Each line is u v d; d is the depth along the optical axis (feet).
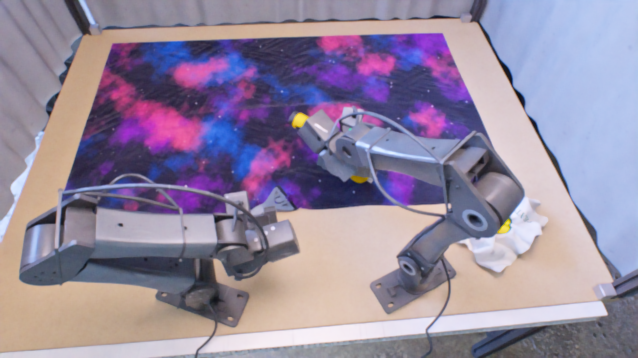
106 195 1.800
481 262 2.919
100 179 3.284
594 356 4.990
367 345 5.007
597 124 3.036
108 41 4.327
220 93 3.900
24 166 3.299
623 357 4.990
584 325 5.212
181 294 2.365
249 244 2.266
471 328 2.686
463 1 4.581
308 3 4.501
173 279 2.173
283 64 4.170
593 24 3.019
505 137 3.672
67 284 2.773
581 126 3.234
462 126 3.732
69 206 1.732
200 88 3.933
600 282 2.884
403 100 3.910
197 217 2.022
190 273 2.272
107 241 1.697
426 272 2.465
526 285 2.858
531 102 3.779
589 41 3.072
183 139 3.551
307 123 2.463
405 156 1.814
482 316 2.733
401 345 5.018
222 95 3.884
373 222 3.124
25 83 3.465
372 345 5.008
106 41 4.326
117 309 2.685
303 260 2.926
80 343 2.554
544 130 3.646
